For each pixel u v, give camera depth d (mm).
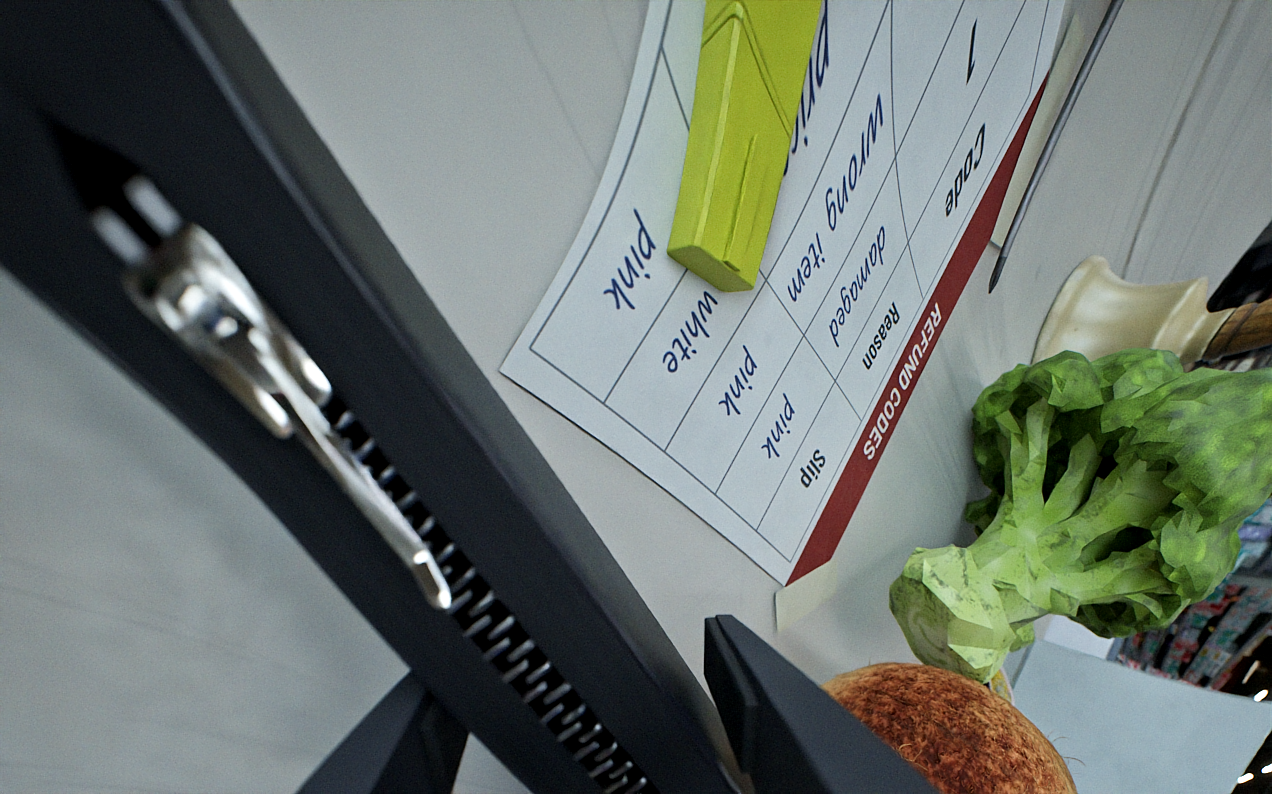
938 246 179
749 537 184
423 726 73
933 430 234
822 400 176
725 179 105
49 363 70
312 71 75
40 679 79
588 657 72
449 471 56
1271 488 173
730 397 151
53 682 80
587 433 130
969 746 176
